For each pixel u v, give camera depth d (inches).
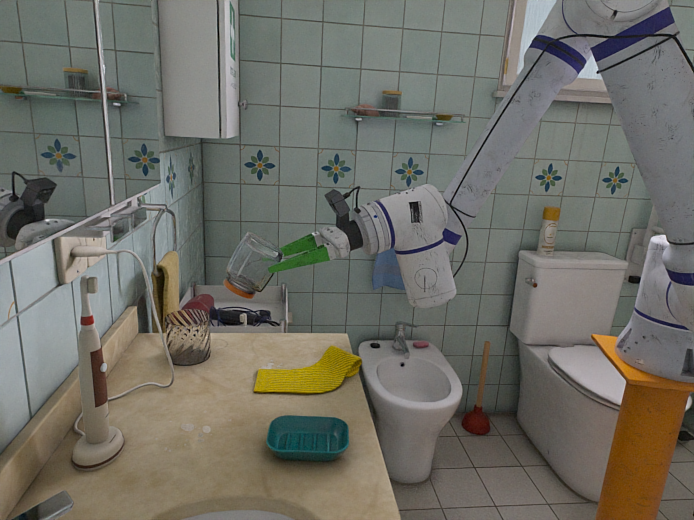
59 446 25.96
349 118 73.44
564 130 77.91
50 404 25.56
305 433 27.67
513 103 37.82
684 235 33.18
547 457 77.92
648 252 42.73
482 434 84.22
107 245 34.35
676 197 32.37
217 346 38.12
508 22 73.55
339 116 73.18
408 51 71.80
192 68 48.48
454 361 87.28
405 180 77.08
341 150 74.61
